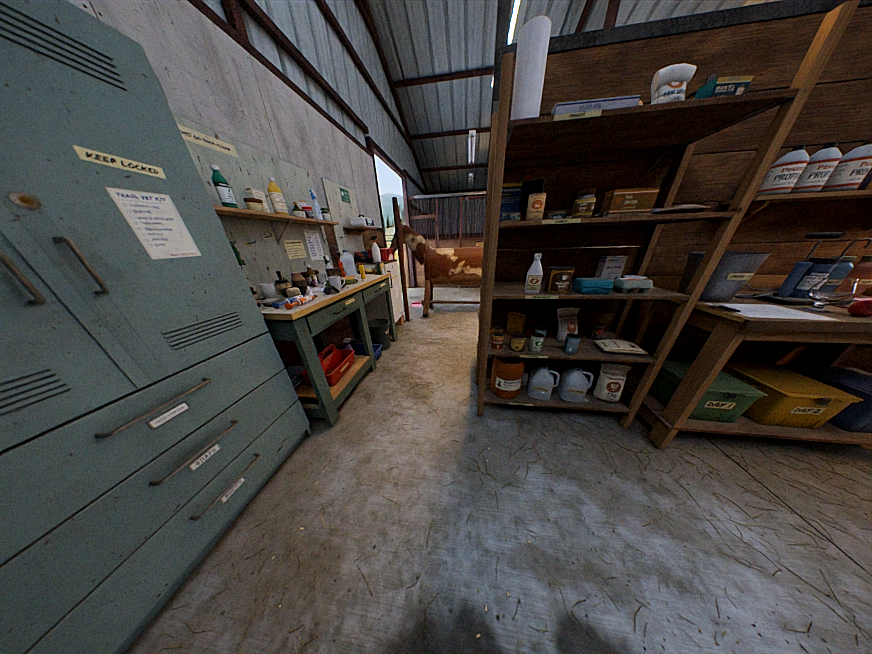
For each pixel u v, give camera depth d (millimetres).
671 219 899
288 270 1694
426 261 3263
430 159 5875
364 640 675
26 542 489
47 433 512
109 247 590
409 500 1038
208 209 811
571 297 1062
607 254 1312
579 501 1011
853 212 1078
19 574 482
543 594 751
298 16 1812
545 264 1385
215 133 1185
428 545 882
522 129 837
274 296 1403
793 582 758
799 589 743
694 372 1055
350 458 1251
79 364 549
